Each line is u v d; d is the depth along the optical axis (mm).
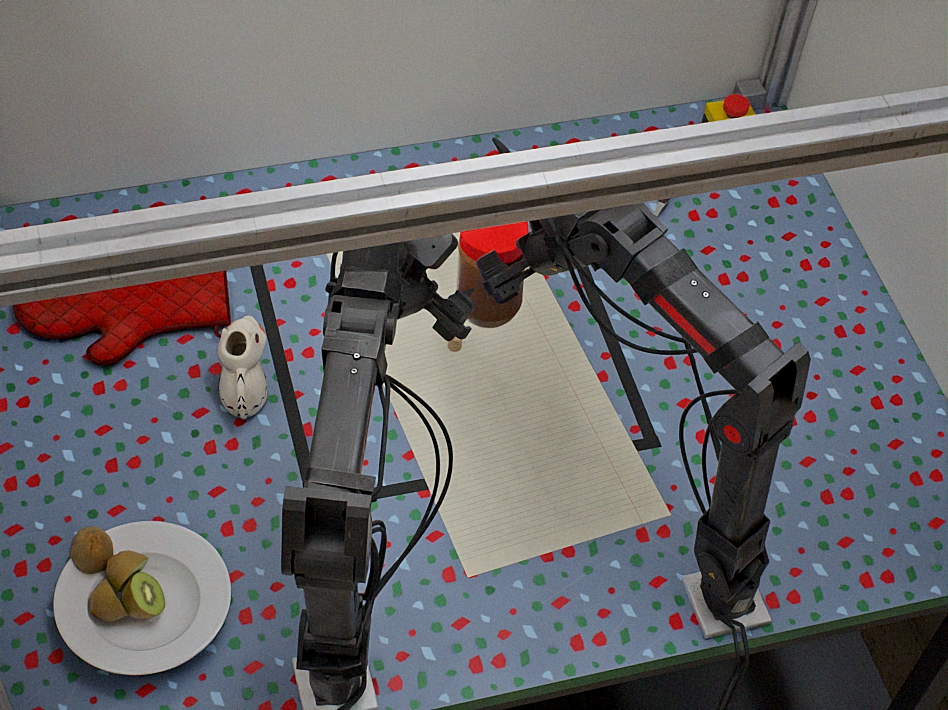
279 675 1953
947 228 2177
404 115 2456
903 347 2316
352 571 1605
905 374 2286
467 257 1980
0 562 2027
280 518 2088
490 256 1898
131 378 2211
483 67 2419
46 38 2163
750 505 1847
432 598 2028
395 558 2060
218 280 2293
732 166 1257
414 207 1198
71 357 2227
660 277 1717
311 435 2169
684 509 2129
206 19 2208
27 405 2175
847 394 2259
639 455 2178
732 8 2456
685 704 2567
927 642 2897
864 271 2401
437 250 1791
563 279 2361
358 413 1630
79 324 2234
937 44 2118
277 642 1980
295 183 2449
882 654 2900
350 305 1702
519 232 1975
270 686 1944
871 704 2585
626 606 2036
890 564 2094
